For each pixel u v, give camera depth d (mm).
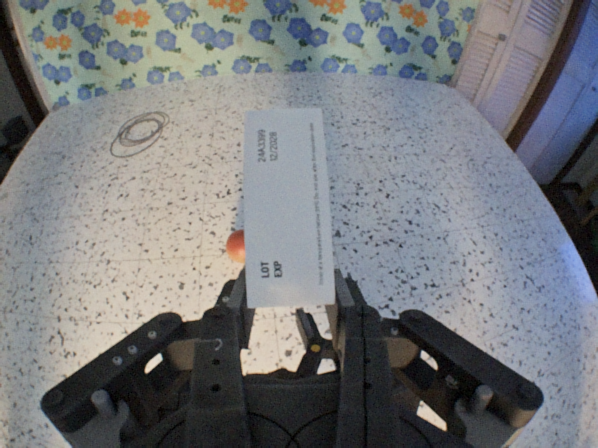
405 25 620
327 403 55
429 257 386
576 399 221
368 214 428
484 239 411
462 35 636
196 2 511
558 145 1313
